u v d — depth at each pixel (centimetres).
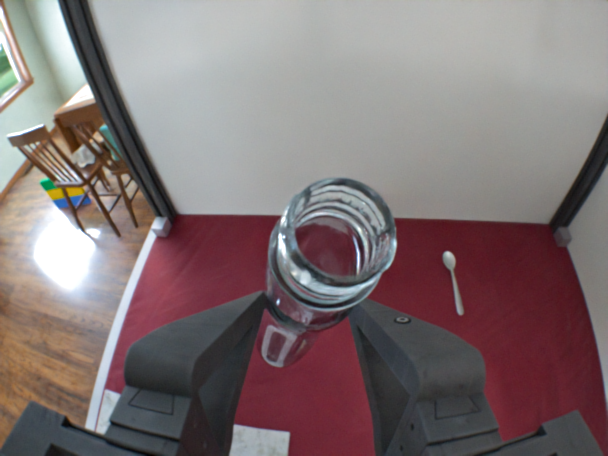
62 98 302.0
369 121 55.6
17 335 131.8
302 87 51.4
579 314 53.2
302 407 50.3
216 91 52.8
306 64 47.8
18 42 198.4
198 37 44.1
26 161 258.3
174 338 7.8
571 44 33.9
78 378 118.7
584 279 56.4
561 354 48.7
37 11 197.5
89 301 147.6
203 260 71.8
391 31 41.3
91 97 146.4
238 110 55.9
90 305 145.9
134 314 63.5
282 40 44.5
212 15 40.9
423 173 63.8
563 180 58.2
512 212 69.2
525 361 49.7
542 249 65.7
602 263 49.7
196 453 6.2
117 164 144.2
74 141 172.2
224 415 9.1
